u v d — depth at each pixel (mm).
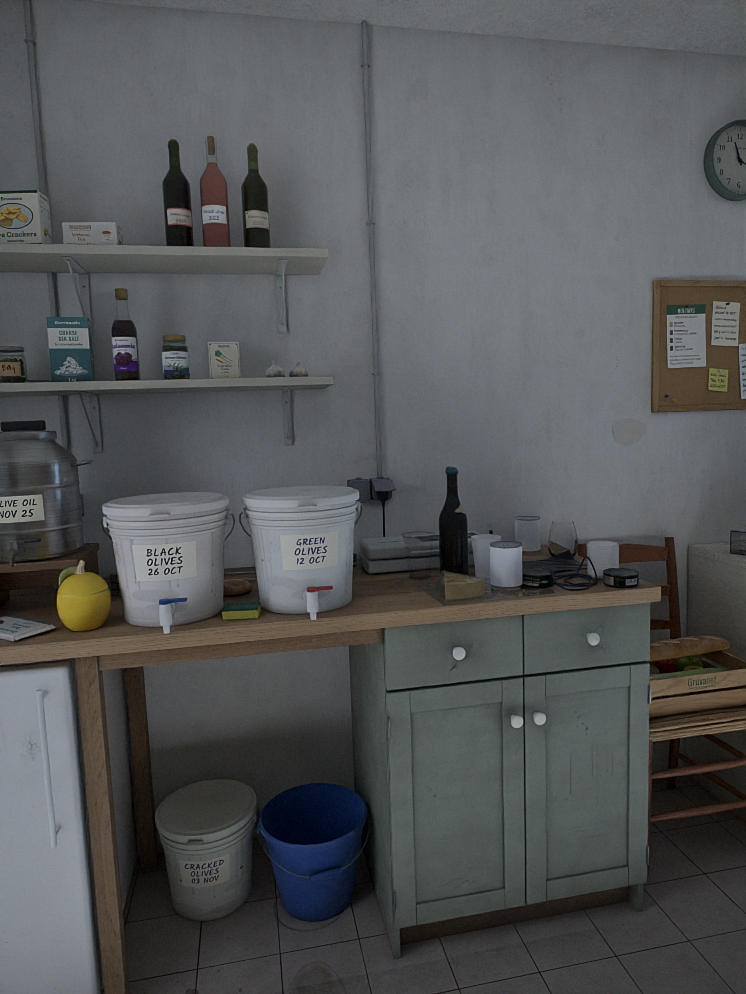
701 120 2163
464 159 2023
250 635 1423
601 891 1764
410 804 1563
